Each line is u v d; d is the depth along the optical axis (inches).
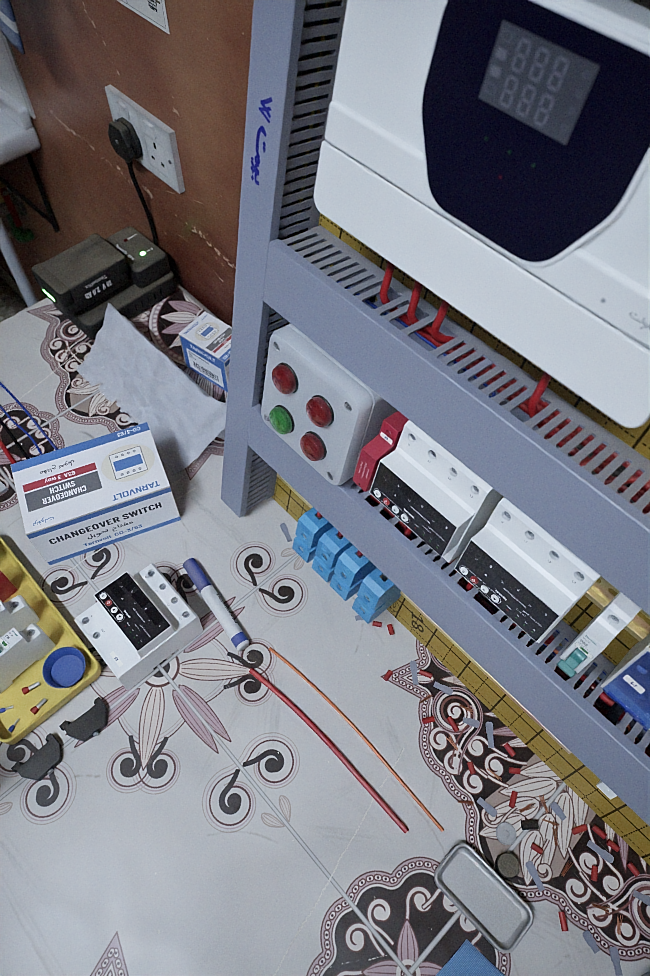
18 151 48.20
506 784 28.79
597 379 15.35
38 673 30.78
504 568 20.67
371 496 27.97
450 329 20.99
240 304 25.26
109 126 36.49
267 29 18.20
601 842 27.70
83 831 27.62
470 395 19.11
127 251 41.71
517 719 29.10
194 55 29.21
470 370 19.89
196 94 30.82
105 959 25.41
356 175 17.63
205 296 43.26
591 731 22.17
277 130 19.69
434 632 30.61
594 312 14.66
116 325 38.93
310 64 18.90
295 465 27.87
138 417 38.50
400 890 26.71
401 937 25.91
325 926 26.05
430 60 14.58
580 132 13.02
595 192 13.35
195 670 31.12
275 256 22.46
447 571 24.67
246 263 23.80
